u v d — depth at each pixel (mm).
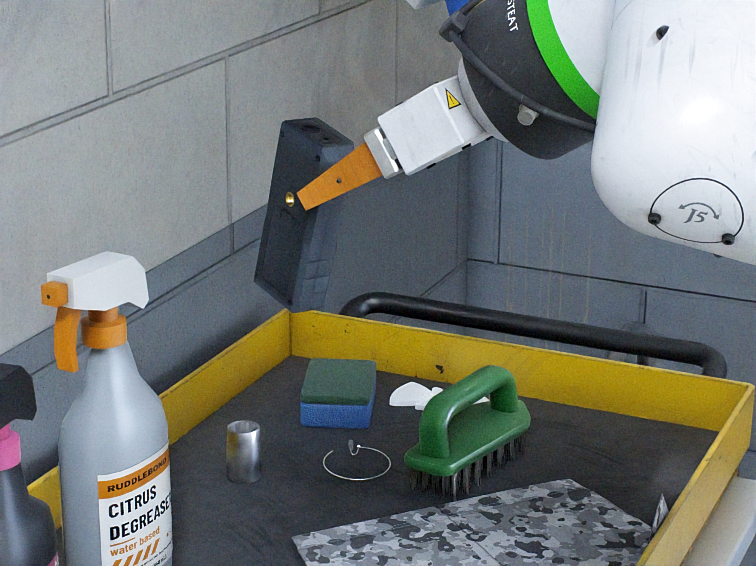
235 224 1710
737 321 2212
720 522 1484
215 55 1626
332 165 1091
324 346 1768
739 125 790
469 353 1702
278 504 1467
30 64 1357
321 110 1856
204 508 1459
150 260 1571
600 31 915
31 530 1151
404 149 1008
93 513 1269
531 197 2276
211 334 1697
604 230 2248
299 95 1802
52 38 1379
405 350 1730
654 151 794
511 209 2293
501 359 1689
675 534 1359
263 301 1792
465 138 987
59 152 1411
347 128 1925
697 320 2233
